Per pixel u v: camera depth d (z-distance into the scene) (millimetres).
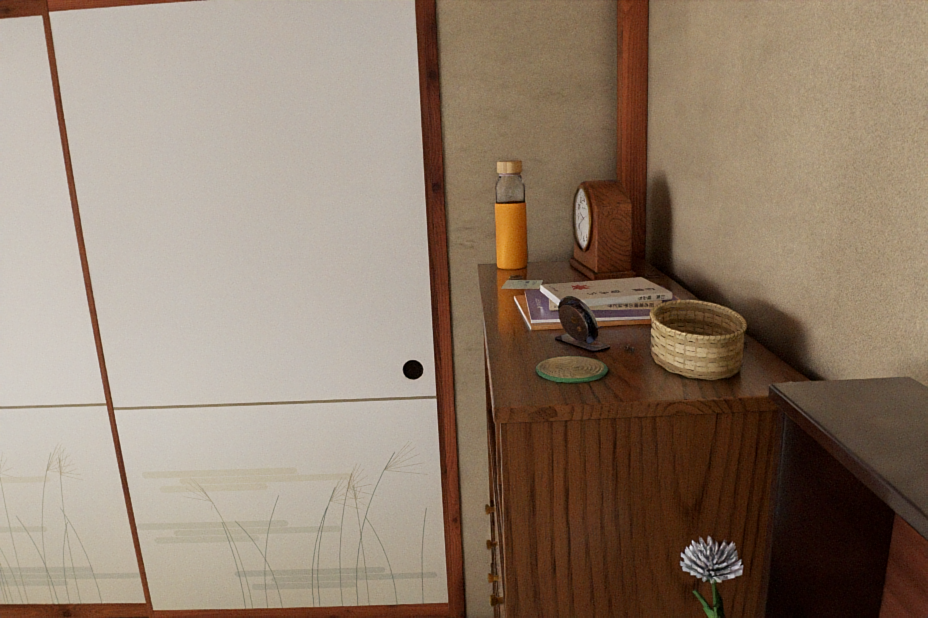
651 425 811
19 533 2020
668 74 1440
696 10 1246
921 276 651
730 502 837
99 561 2044
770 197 982
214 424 1897
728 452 821
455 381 1844
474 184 1716
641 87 1604
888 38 681
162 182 1733
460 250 1757
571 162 1705
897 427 525
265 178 1734
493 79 1655
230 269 1790
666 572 861
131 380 1864
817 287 857
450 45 1634
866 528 641
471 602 2016
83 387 1905
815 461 623
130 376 1861
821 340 852
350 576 2020
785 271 945
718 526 845
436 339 1840
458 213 1734
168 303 1811
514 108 1672
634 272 1423
